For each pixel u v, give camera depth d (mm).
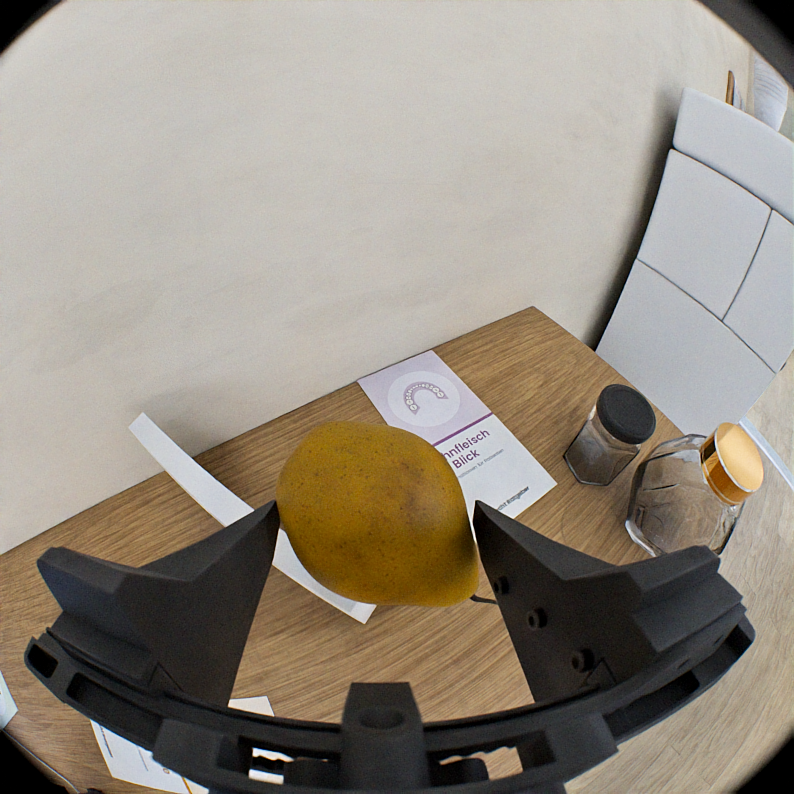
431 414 349
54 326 150
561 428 340
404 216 273
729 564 823
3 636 98
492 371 393
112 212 139
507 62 198
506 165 288
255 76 134
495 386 378
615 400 256
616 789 320
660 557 51
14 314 120
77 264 141
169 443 201
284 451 316
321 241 248
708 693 475
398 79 180
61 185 102
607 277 599
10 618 122
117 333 190
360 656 199
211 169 164
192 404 271
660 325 536
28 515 193
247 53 119
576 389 378
